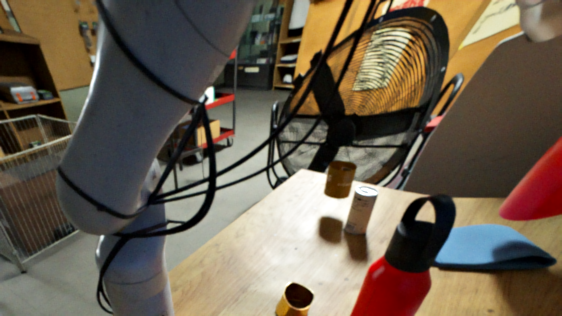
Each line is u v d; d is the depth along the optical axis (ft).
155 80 0.726
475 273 2.154
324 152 6.916
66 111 12.714
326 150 6.414
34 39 10.433
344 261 2.328
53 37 11.693
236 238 2.625
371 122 6.410
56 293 5.974
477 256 2.218
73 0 11.981
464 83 10.374
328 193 2.695
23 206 6.410
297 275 2.243
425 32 5.654
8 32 10.495
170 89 0.743
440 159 3.428
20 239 6.727
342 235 2.573
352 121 6.134
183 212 7.942
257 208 2.968
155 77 0.721
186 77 0.733
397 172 6.893
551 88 3.073
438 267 2.225
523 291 2.008
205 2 0.643
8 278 6.412
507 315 1.879
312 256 2.391
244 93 17.869
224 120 13.871
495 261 2.138
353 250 2.419
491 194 3.415
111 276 1.312
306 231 2.641
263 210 2.934
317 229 2.655
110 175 0.939
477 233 2.358
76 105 12.929
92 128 0.862
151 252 1.304
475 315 1.888
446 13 10.144
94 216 1.060
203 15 0.654
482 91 3.155
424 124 5.798
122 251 1.300
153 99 0.767
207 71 0.742
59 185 1.036
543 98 3.097
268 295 2.113
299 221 2.761
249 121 13.562
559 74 3.046
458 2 10.047
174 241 7.022
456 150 3.351
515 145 3.225
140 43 0.693
